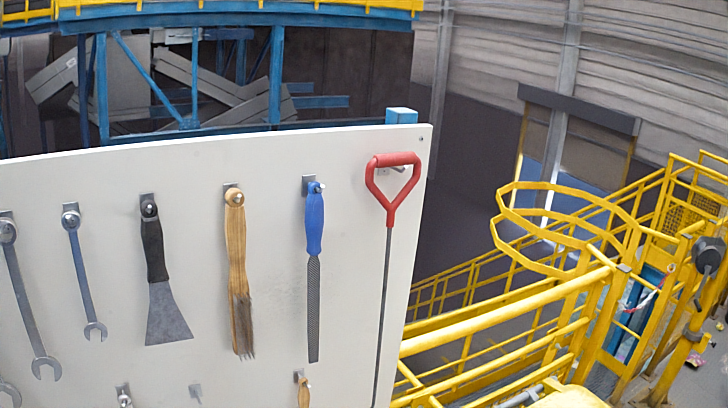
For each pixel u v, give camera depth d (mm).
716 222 2056
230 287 677
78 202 553
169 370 715
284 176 690
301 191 712
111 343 646
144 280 640
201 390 760
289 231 728
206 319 714
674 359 2076
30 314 533
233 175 651
